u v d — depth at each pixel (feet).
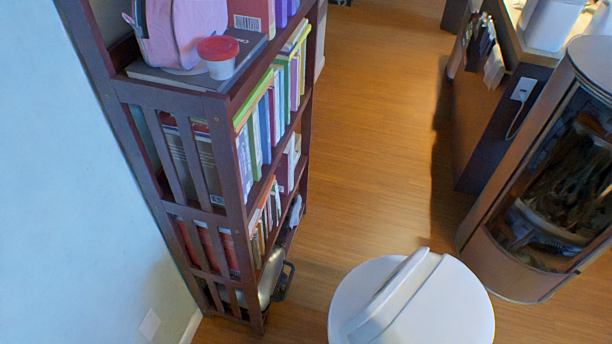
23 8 1.644
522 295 5.092
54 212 2.125
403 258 3.806
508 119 5.417
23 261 1.972
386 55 10.488
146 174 2.720
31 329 2.120
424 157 7.450
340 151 7.476
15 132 1.761
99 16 2.117
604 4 4.242
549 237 4.182
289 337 4.832
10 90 1.683
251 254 3.247
